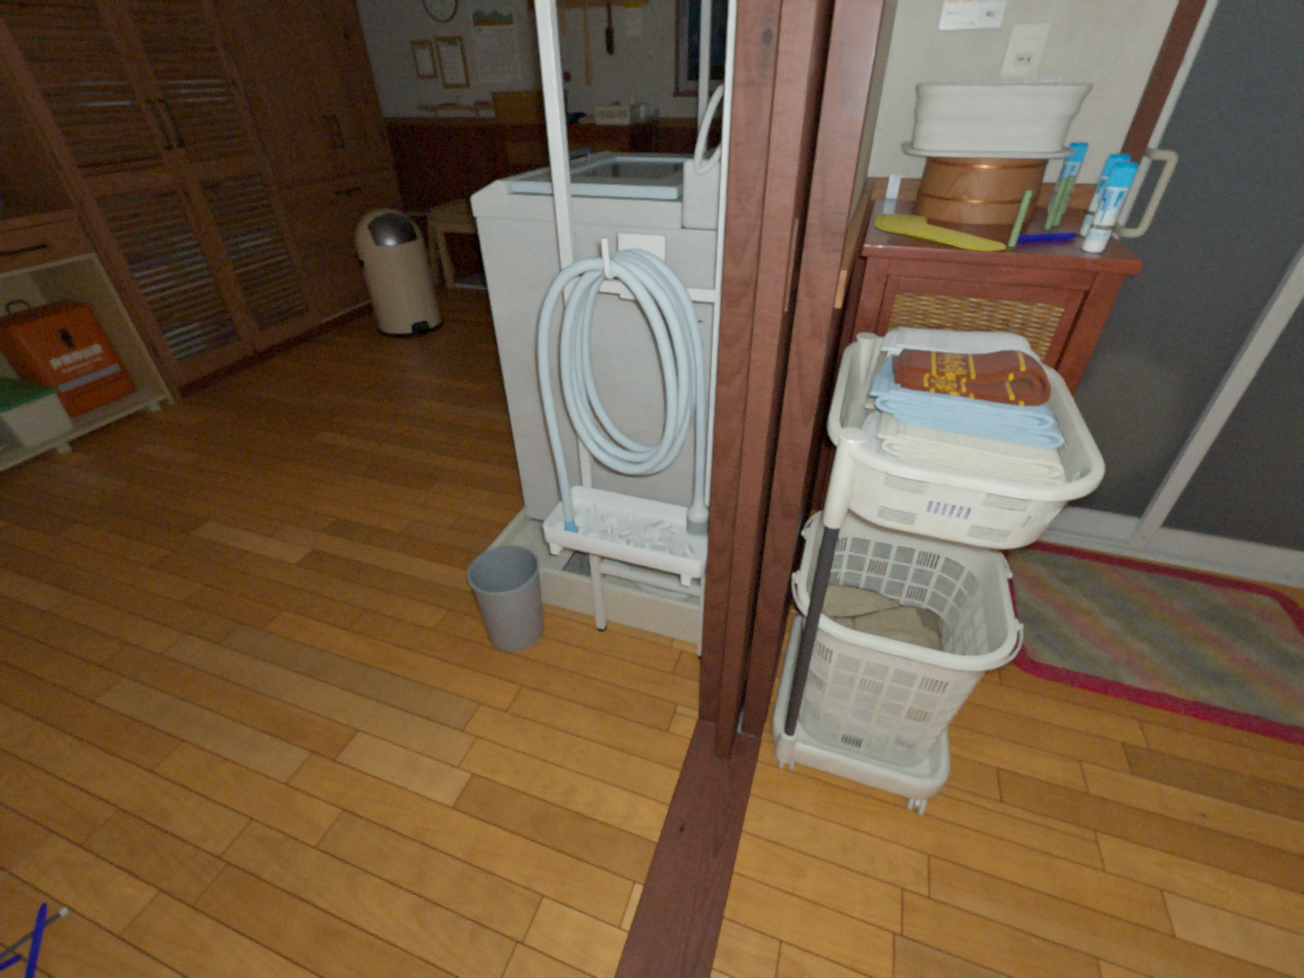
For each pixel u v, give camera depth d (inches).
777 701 48.84
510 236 50.17
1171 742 49.83
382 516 77.32
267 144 110.90
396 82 149.28
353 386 110.17
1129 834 43.94
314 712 53.54
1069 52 46.00
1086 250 38.29
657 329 34.55
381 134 135.11
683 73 129.12
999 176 43.74
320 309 128.43
